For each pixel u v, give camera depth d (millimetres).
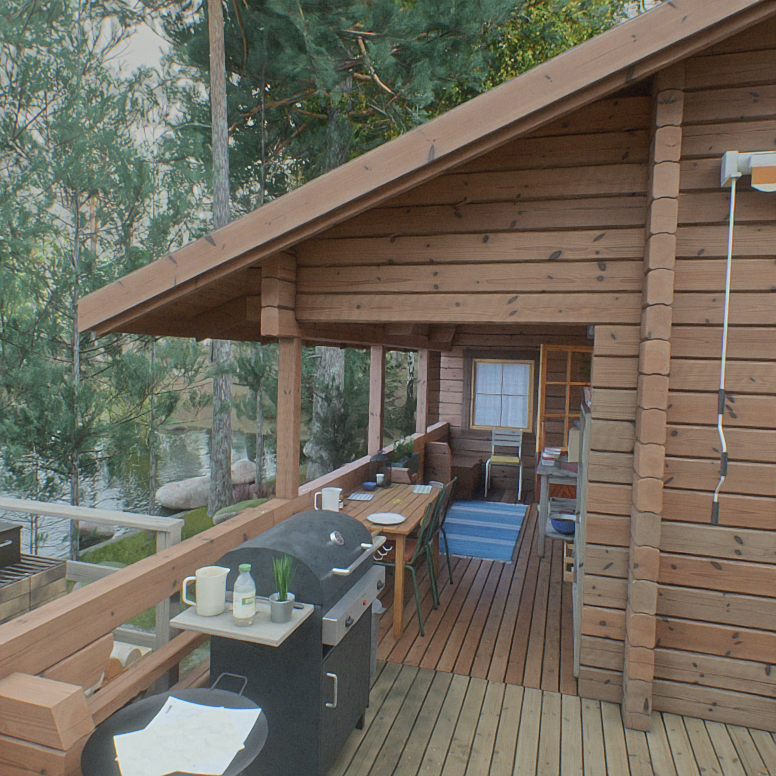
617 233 3051
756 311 2882
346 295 3497
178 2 9379
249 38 8890
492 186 3225
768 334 2871
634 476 3006
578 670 3373
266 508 3439
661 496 2833
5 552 2713
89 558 6452
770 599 2917
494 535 6052
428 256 3341
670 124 2766
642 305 2988
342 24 8121
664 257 2793
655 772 2614
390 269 3409
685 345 2978
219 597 2135
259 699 2335
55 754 1657
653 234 2806
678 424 3027
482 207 3244
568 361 7461
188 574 2670
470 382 8327
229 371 7294
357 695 2689
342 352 10433
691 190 2951
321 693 2277
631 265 3037
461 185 3273
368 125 9953
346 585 2488
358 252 3461
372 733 2825
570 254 3121
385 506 4242
